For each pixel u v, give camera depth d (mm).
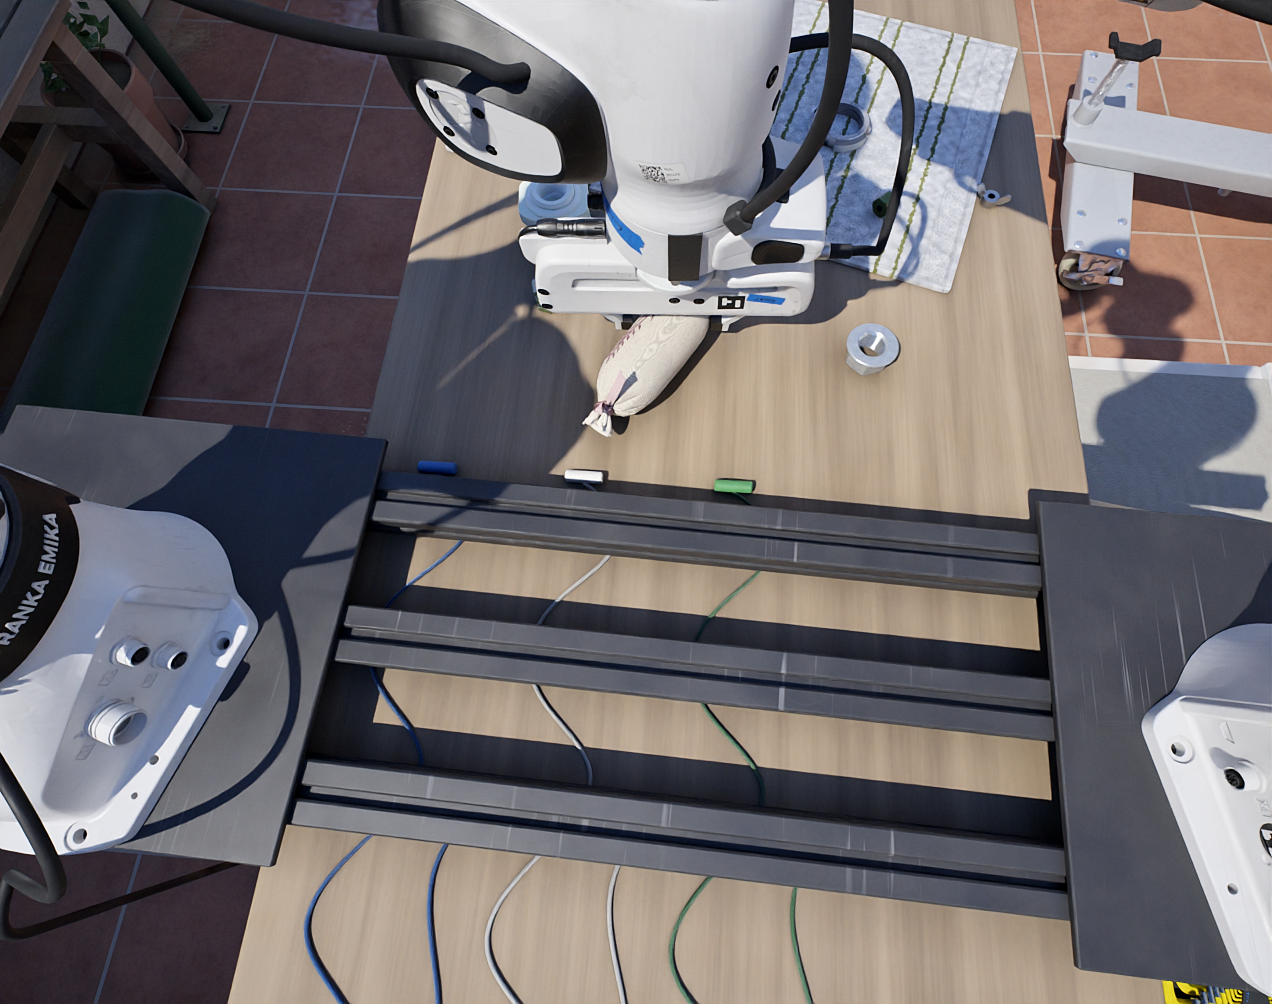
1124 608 425
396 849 426
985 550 450
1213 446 980
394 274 1487
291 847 427
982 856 384
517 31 246
